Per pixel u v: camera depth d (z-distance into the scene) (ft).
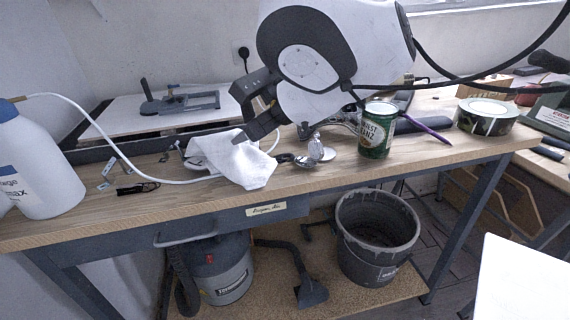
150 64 2.893
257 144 1.972
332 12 0.749
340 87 0.908
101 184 1.767
